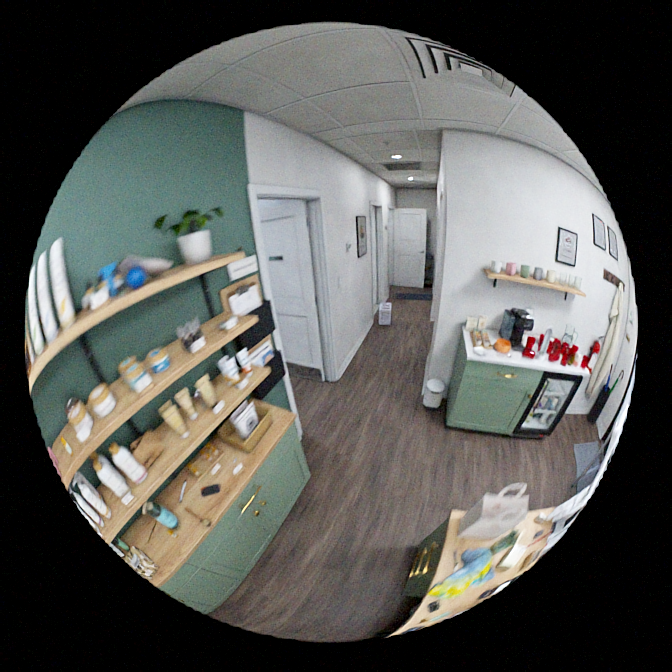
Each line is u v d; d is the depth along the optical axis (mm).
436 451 1758
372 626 463
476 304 1772
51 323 261
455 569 469
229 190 983
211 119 721
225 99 686
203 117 675
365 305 3581
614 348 957
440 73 453
